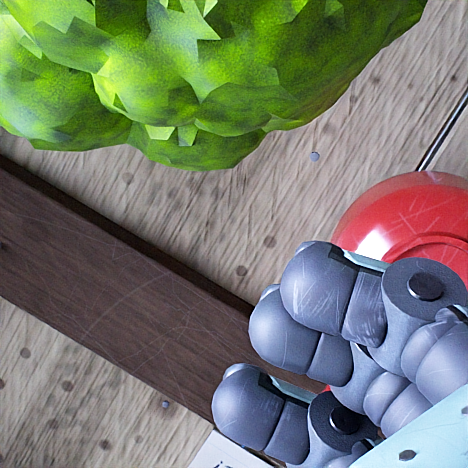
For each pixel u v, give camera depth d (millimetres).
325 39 238
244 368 202
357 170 524
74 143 277
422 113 511
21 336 582
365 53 249
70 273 540
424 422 133
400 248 455
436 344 167
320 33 237
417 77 507
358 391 191
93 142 281
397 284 173
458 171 516
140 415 583
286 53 237
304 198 533
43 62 255
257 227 541
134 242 538
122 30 236
